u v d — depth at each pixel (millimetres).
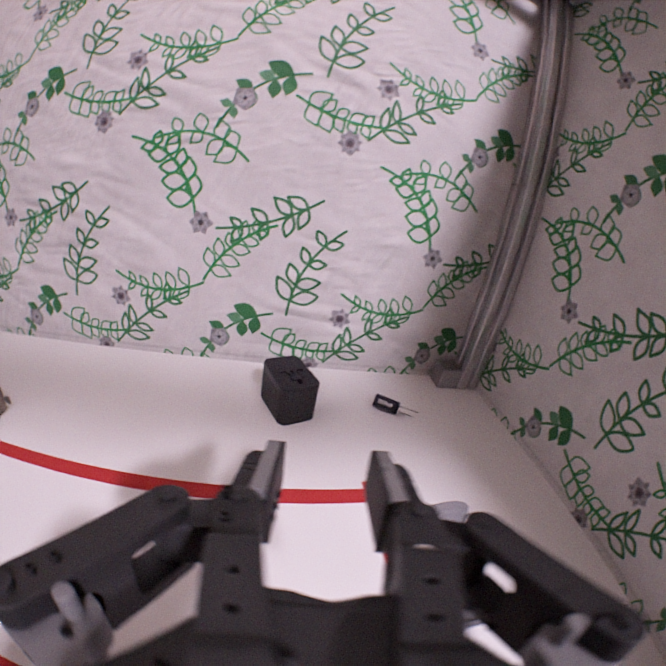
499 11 271
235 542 54
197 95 295
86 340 409
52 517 176
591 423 290
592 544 242
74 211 323
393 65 311
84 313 390
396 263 439
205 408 359
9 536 139
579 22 234
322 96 321
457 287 472
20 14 141
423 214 411
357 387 469
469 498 304
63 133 270
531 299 412
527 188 373
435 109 344
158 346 436
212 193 356
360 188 383
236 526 64
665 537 160
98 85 254
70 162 292
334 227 402
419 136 360
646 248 231
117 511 58
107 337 414
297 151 350
